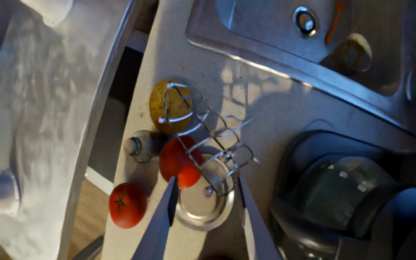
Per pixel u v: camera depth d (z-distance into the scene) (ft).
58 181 1.363
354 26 1.477
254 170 0.995
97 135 3.418
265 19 1.595
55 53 1.405
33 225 1.389
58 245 1.353
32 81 1.428
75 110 1.361
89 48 1.365
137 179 1.060
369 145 0.800
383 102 0.913
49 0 1.202
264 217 0.981
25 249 1.400
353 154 0.807
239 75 1.019
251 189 0.994
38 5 1.167
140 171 1.060
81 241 4.282
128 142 0.722
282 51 0.990
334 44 1.521
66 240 1.462
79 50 1.376
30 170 1.404
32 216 1.392
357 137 0.936
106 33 1.352
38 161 1.394
